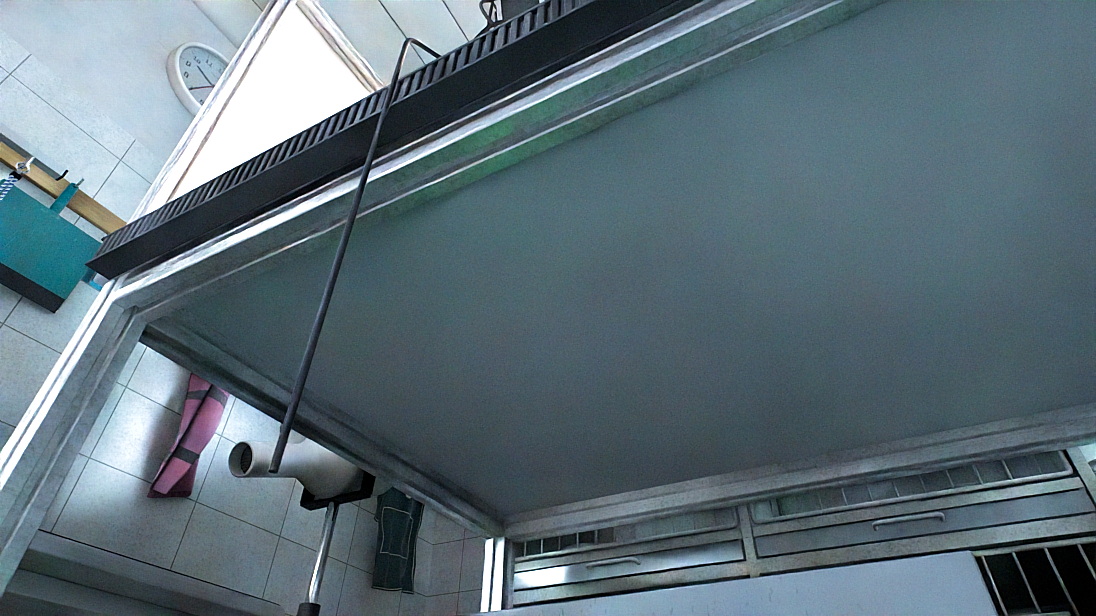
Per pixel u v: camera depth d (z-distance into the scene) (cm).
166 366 173.0
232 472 143.3
